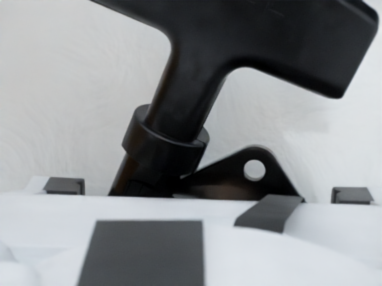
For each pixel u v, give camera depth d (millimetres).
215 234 120
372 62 303
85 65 308
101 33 309
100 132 307
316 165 302
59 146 307
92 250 112
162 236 116
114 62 308
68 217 208
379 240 199
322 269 114
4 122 309
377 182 301
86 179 306
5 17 311
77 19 309
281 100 304
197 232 118
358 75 303
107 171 306
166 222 122
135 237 116
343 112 303
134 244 114
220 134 304
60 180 270
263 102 304
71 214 210
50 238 195
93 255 110
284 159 303
